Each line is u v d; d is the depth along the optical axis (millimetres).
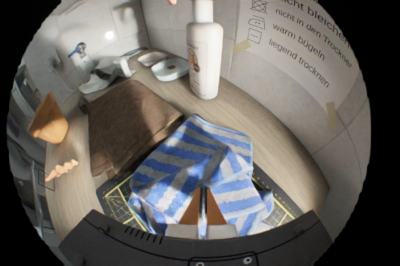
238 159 110
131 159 129
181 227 50
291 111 145
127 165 126
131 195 114
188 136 145
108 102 182
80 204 109
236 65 197
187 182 104
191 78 195
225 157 109
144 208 108
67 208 96
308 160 124
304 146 140
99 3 123
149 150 150
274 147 148
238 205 91
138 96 183
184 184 103
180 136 142
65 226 66
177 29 252
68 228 67
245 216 94
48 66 139
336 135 66
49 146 182
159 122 151
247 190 99
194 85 198
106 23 238
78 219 90
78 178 136
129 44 398
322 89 71
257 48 133
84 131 195
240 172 102
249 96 210
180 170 111
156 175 123
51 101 126
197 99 211
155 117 157
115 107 174
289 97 136
